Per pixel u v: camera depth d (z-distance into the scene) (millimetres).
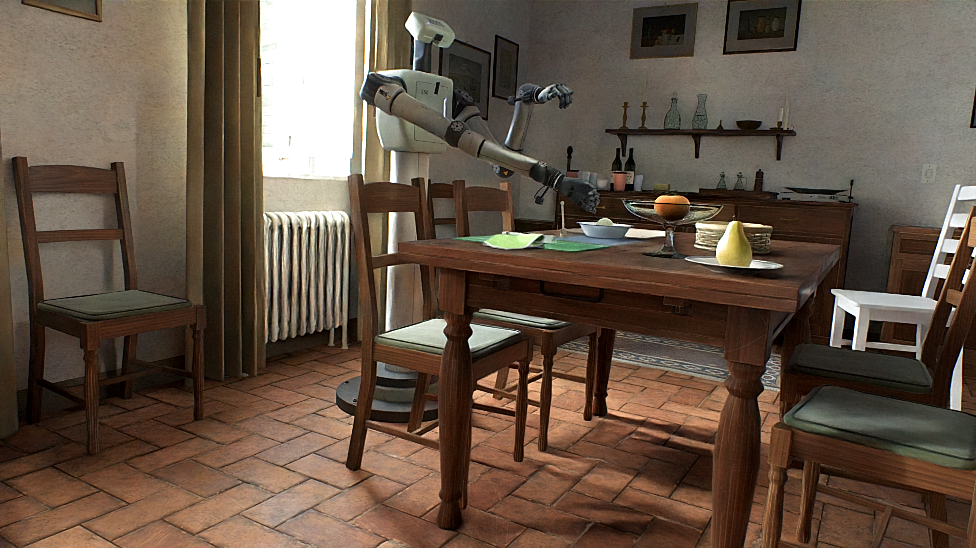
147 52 2613
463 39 4479
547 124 5241
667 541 1769
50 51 2315
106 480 1946
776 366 3650
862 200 4182
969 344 3619
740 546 1389
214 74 2585
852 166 4194
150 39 2617
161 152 2710
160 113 2687
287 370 3126
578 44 5051
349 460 2091
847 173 4211
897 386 1783
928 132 3975
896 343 3792
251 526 1735
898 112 4043
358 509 1854
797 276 1329
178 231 2815
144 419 2430
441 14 4236
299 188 3371
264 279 2912
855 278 4240
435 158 4355
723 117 4563
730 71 4514
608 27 4920
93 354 2073
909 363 1998
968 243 1954
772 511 1457
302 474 2054
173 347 2857
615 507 1943
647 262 1446
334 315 3494
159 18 2639
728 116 4546
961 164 3907
